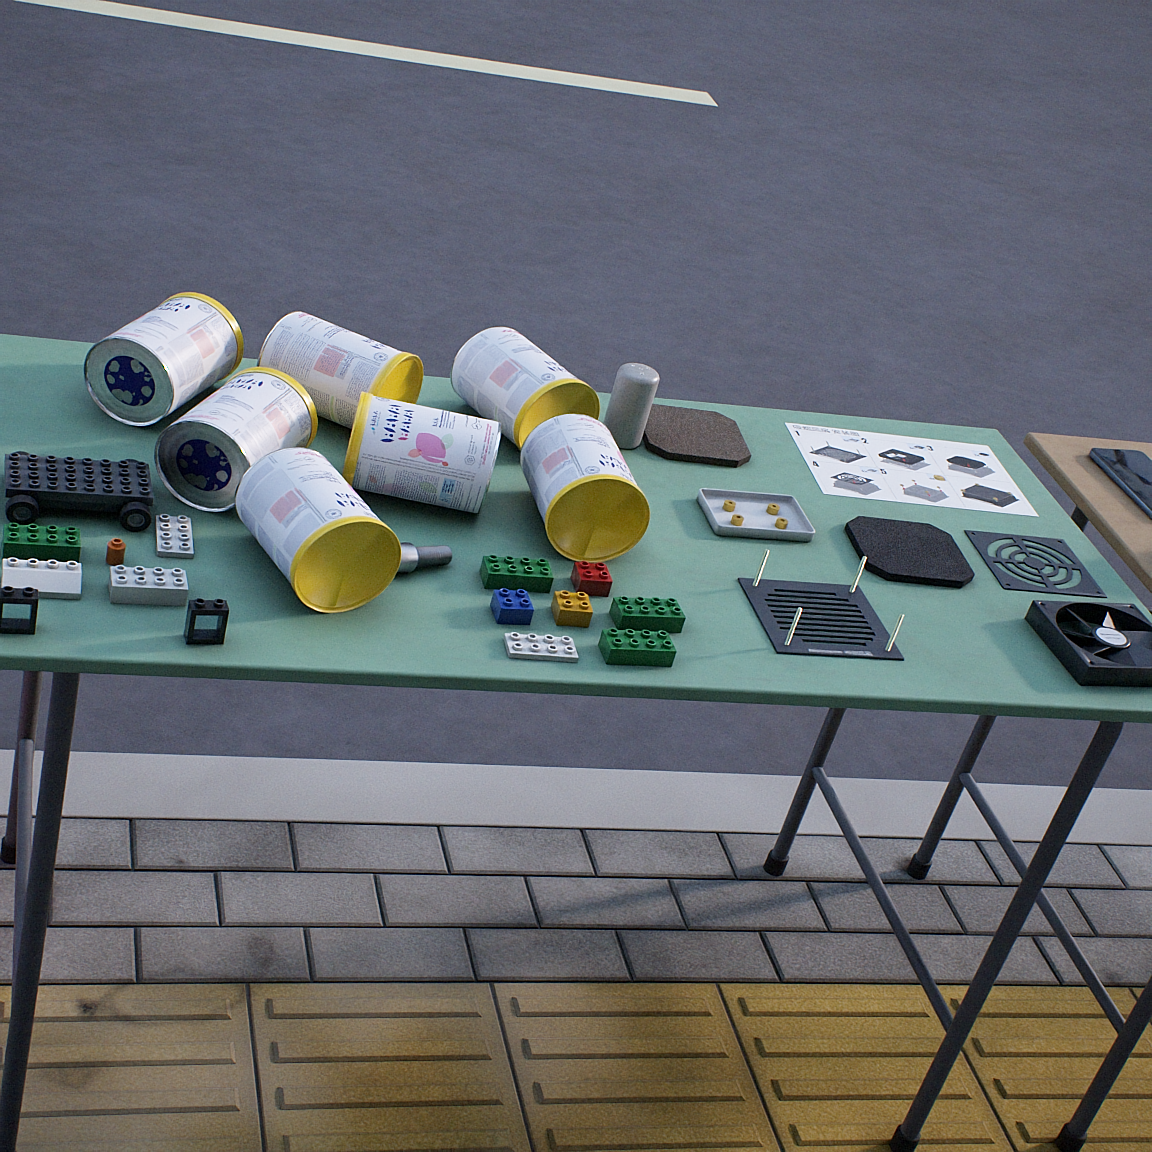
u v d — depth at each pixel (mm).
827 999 2517
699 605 1881
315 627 1708
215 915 2411
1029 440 2403
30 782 2244
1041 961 2682
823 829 2827
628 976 2475
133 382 1921
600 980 2460
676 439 2161
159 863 2468
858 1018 2506
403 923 2469
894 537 2070
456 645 1731
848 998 2528
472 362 2078
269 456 1767
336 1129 2169
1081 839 2947
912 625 1936
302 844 2556
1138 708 1892
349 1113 2192
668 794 2818
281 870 2508
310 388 1992
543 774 2795
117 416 1949
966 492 2223
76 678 1663
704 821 2782
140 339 1898
